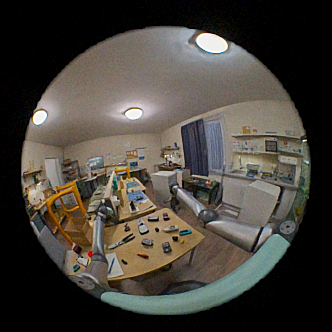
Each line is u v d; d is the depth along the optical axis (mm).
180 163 3780
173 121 2990
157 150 4784
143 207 967
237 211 1426
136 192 1399
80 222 463
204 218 309
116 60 286
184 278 473
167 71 670
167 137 4206
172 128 3712
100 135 2868
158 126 3454
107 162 3528
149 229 668
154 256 400
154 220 767
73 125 1212
